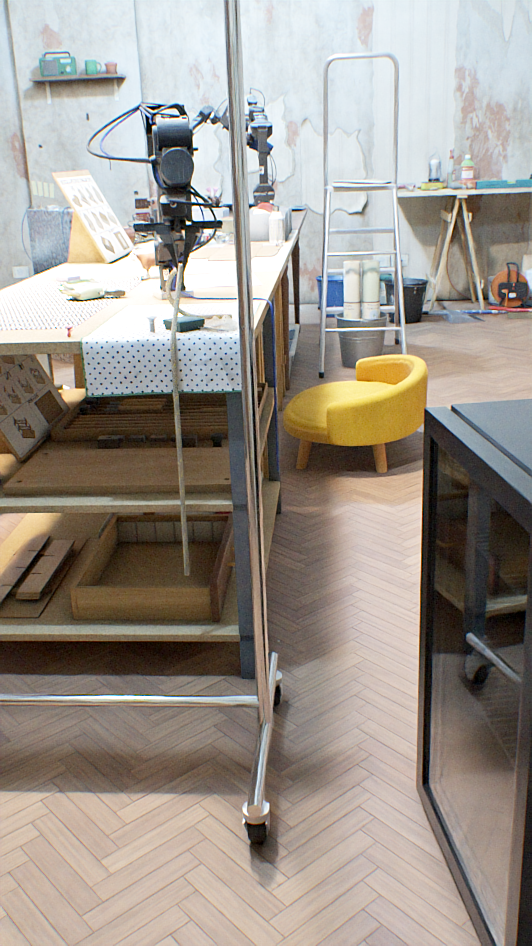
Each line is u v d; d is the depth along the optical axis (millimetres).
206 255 3069
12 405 2210
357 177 6376
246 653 1932
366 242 6524
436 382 4338
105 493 1900
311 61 6148
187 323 1746
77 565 2275
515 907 1119
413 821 1521
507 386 4214
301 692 1897
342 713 1821
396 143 4483
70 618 2013
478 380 4343
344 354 4695
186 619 1986
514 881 1116
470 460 1157
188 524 2352
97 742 1761
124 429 2240
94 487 1898
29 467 2025
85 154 6407
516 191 5757
